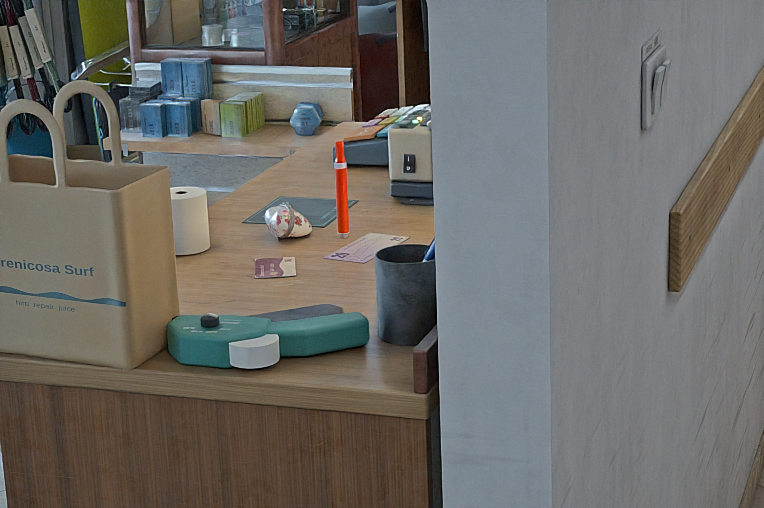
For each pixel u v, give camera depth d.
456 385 1.806
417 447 1.869
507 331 1.769
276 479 1.939
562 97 1.746
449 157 1.735
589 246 1.918
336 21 4.673
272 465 1.935
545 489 1.807
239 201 2.648
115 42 6.456
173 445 1.971
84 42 6.242
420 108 2.978
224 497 1.969
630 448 2.243
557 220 1.757
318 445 1.909
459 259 1.763
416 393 1.849
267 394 1.906
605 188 1.985
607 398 2.072
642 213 2.226
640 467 2.326
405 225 2.483
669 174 2.413
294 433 1.914
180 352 1.953
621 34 2.022
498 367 1.784
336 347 1.972
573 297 1.853
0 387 2.025
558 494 1.839
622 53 2.035
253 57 4.288
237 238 2.452
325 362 1.951
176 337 1.954
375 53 7.207
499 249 1.746
